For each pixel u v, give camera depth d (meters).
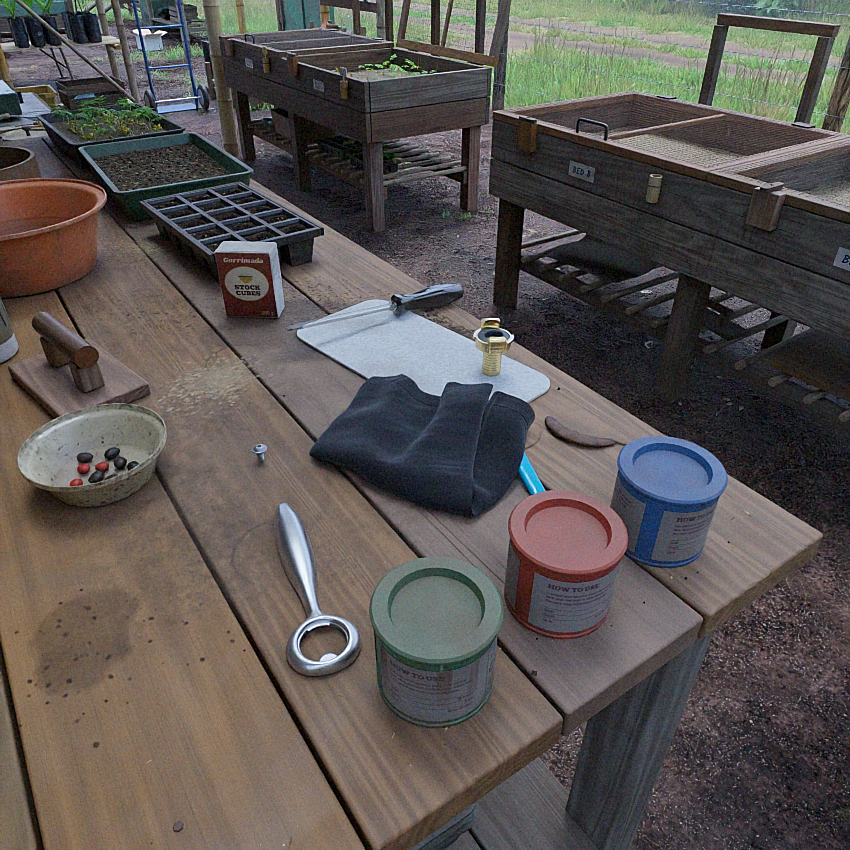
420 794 0.403
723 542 0.570
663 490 0.514
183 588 0.530
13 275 0.923
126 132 1.534
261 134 4.412
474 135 3.517
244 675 0.468
